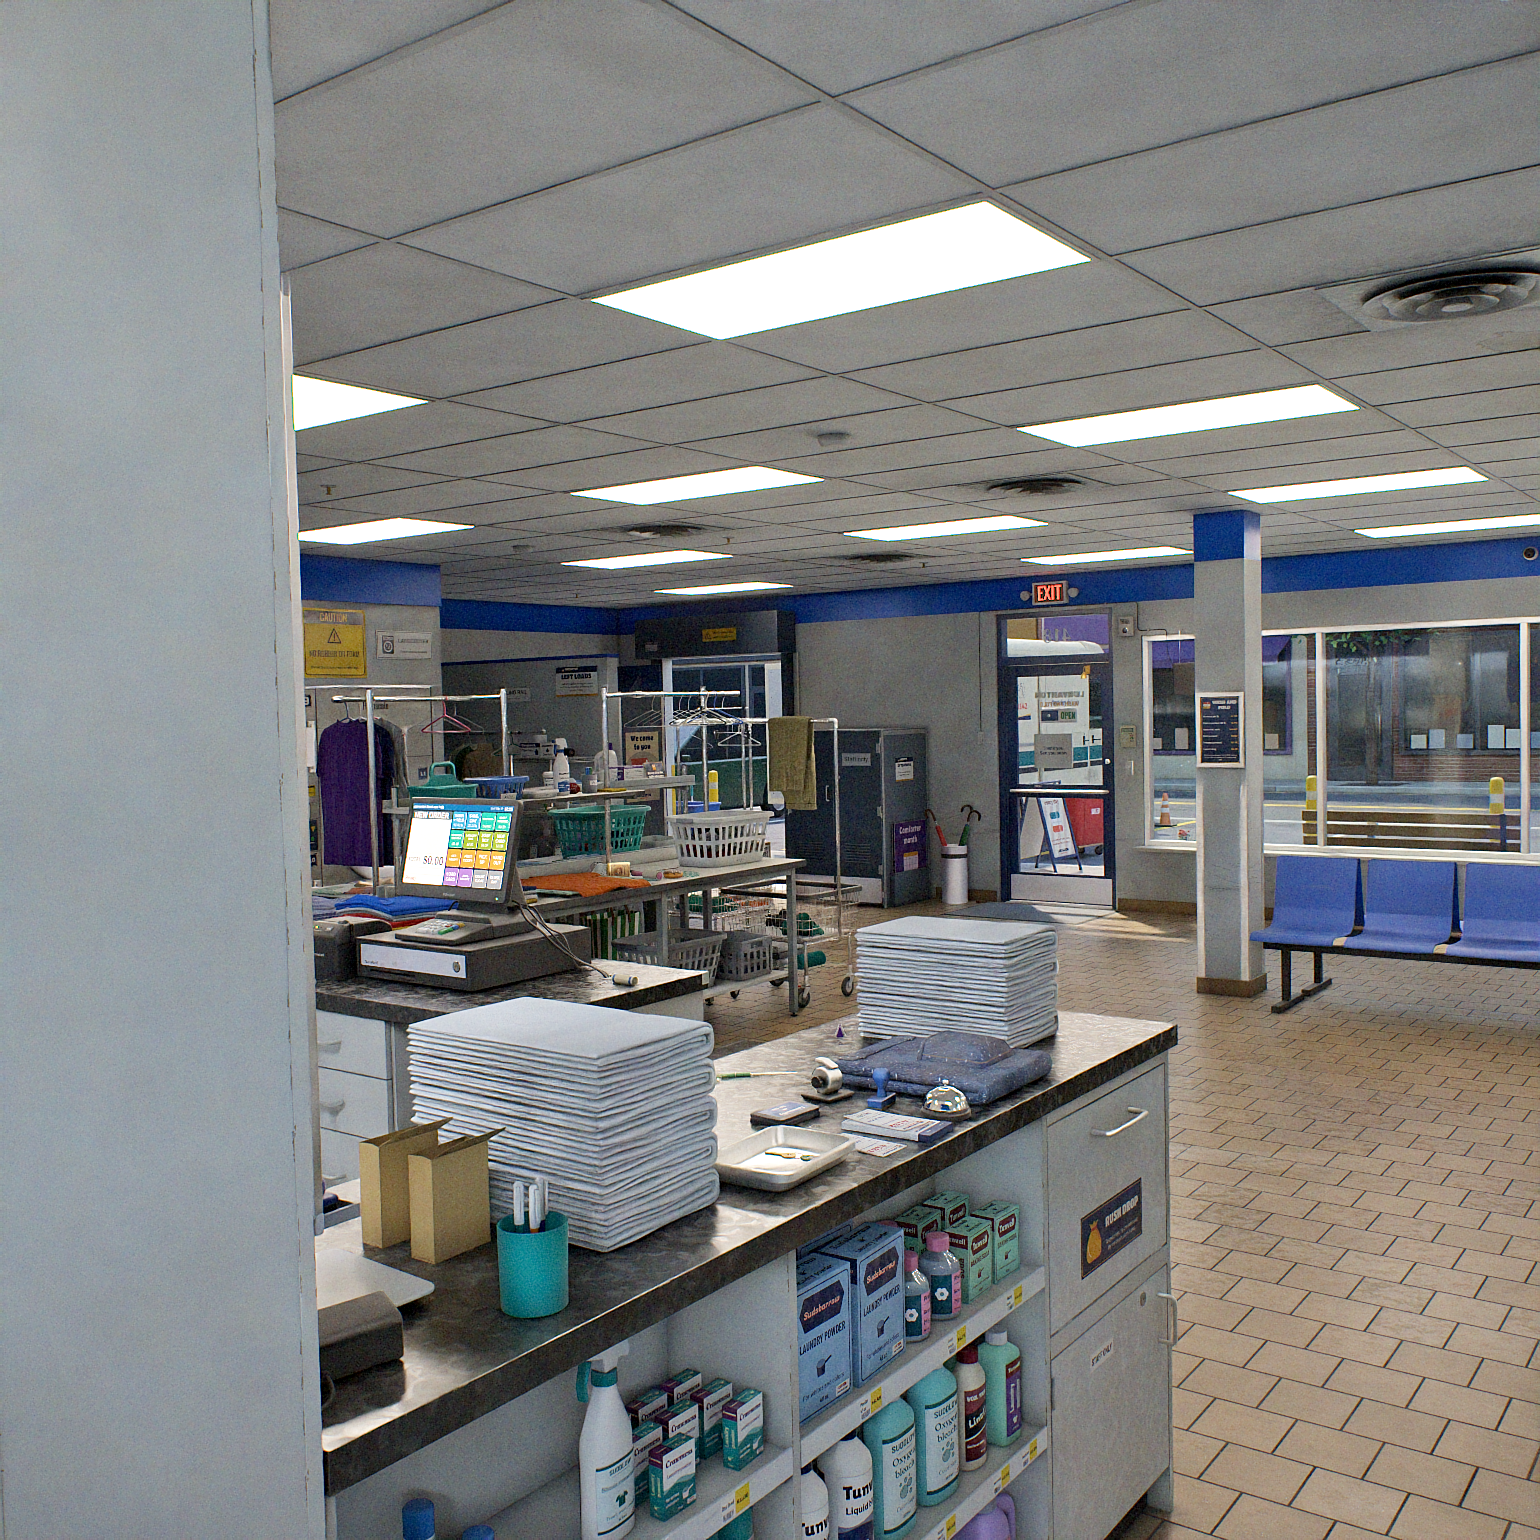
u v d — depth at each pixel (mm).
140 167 1251
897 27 2364
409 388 4887
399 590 10364
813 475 6899
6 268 1161
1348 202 3256
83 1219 1216
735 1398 2034
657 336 4283
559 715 11930
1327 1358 3937
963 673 13192
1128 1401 3017
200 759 1300
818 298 3902
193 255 1292
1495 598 10595
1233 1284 4447
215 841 1312
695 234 3371
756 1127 2471
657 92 2592
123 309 1240
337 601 9956
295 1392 1383
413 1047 2114
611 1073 1919
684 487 7165
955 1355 2702
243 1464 1339
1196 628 8760
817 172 2998
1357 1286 4410
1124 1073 2991
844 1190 2139
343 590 9981
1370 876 8332
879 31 2377
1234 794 8671
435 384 4837
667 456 6313
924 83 2580
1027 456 6529
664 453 6238
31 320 1177
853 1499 2238
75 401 1207
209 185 1304
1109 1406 2940
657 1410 2039
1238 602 8604
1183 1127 6085
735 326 4168
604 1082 1900
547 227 3299
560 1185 1956
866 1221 2630
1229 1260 4637
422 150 2832
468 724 12575
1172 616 12022
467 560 10343
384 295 3801
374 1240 1966
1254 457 6701
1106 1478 2930
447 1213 1906
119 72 1236
